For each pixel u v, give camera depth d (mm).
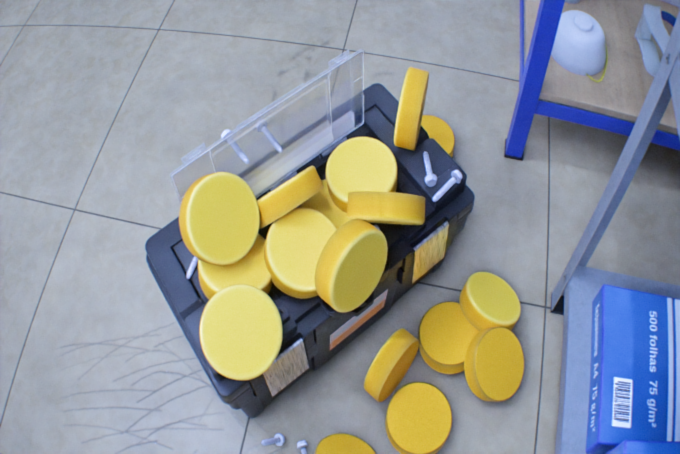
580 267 871
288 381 797
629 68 988
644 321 768
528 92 957
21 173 1123
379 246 720
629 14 1062
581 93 958
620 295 789
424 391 865
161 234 792
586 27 947
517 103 1004
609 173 1074
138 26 1310
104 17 1338
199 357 737
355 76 1201
